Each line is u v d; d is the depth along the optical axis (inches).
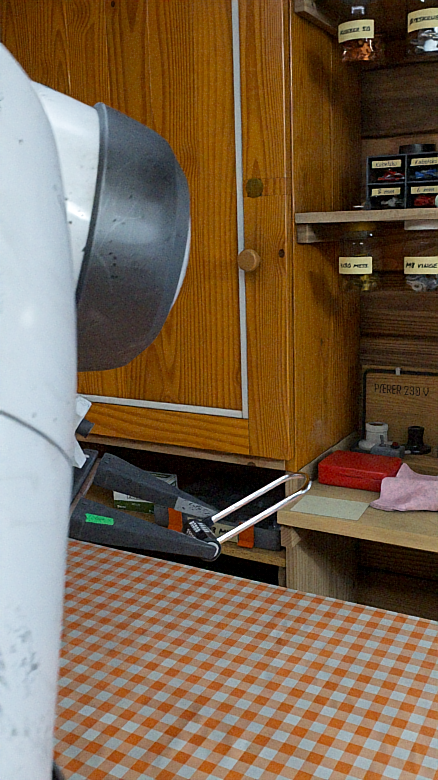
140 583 46.08
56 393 5.49
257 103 43.36
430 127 51.61
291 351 46.18
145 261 9.75
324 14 44.69
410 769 29.36
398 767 29.50
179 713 33.37
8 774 4.29
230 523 52.76
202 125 45.82
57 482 5.38
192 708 33.70
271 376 46.60
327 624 40.59
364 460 50.27
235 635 39.78
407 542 41.88
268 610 42.32
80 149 9.43
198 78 45.30
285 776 29.23
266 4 41.85
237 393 48.51
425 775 28.99
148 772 29.68
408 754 30.22
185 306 49.15
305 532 48.24
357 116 53.00
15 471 4.80
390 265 55.02
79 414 25.90
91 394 54.83
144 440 52.76
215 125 45.38
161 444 53.23
